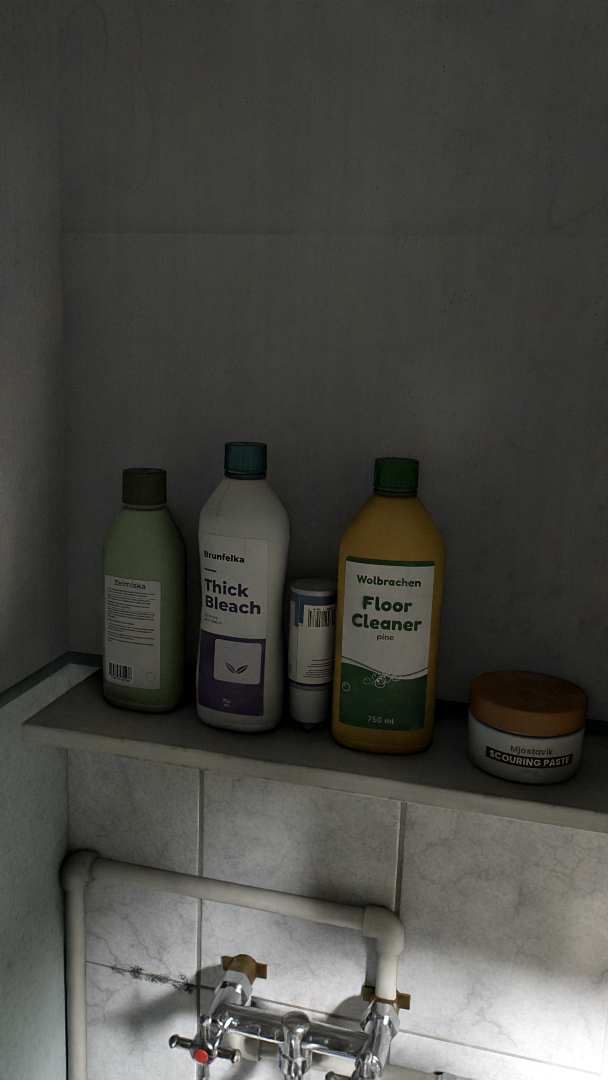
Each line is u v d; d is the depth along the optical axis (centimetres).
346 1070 93.4
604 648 82.0
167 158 83.8
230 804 93.6
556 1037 89.2
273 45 79.6
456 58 76.0
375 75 77.9
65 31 84.0
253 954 96.3
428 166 78.2
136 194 85.2
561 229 76.4
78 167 86.1
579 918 86.3
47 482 89.1
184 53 81.6
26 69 79.8
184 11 81.0
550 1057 89.7
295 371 84.5
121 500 91.4
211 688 80.7
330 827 91.2
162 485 82.0
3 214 78.3
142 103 83.4
